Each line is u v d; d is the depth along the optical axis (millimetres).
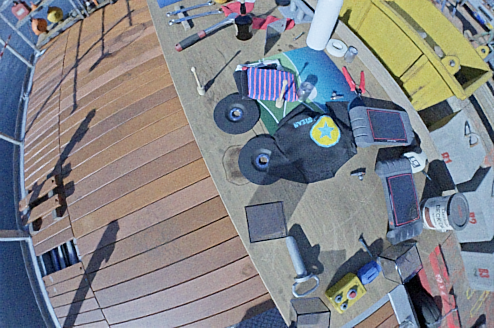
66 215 1147
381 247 434
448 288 1060
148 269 1095
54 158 1264
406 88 1153
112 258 1094
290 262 423
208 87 540
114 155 1294
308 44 588
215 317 1031
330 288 400
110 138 1329
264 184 460
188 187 1254
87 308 960
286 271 417
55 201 1085
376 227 448
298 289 405
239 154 478
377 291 401
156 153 1309
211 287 1088
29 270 948
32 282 917
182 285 1081
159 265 1108
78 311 940
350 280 378
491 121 1263
